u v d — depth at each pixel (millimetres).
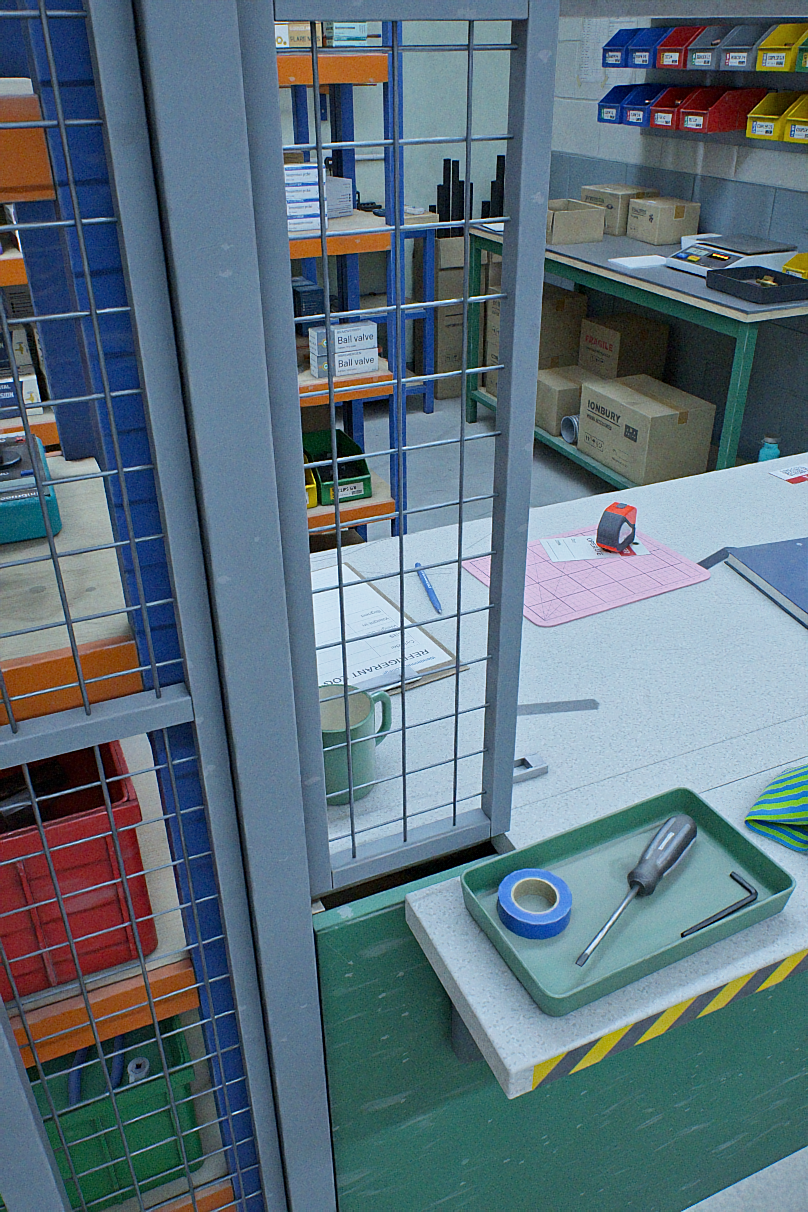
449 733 1080
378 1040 995
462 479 728
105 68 509
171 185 535
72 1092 1170
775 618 1285
